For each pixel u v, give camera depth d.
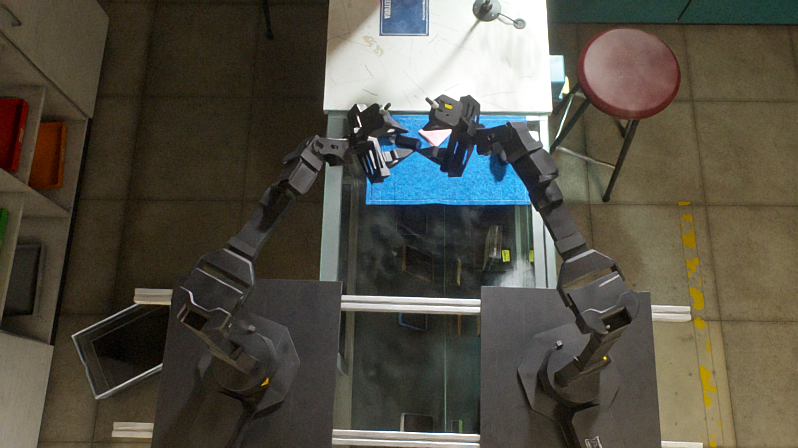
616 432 1.366
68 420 2.377
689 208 2.608
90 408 2.389
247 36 2.845
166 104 2.750
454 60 1.729
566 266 1.081
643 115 2.019
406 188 1.620
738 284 2.517
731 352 2.442
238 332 1.402
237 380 1.372
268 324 1.480
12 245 2.181
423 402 1.908
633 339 1.477
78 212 2.611
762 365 2.427
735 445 2.345
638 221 2.593
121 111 2.741
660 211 2.605
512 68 1.721
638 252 2.555
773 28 2.849
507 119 1.674
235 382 1.371
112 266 2.545
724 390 2.401
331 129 1.680
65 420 2.377
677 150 2.682
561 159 2.671
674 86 2.034
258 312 1.497
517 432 1.419
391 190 1.618
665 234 2.577
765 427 2.363
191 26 2.860
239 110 2.741
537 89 1.703
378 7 1.777
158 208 2.615
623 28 2.096
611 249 2.559
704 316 2.481
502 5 1.778
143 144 2.696
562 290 1.074
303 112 2.737
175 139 2.703
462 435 1.423
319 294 1.509
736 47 2.822
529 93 1.700
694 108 2.737
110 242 2.574
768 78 2.777
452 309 1.504
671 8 2.650
